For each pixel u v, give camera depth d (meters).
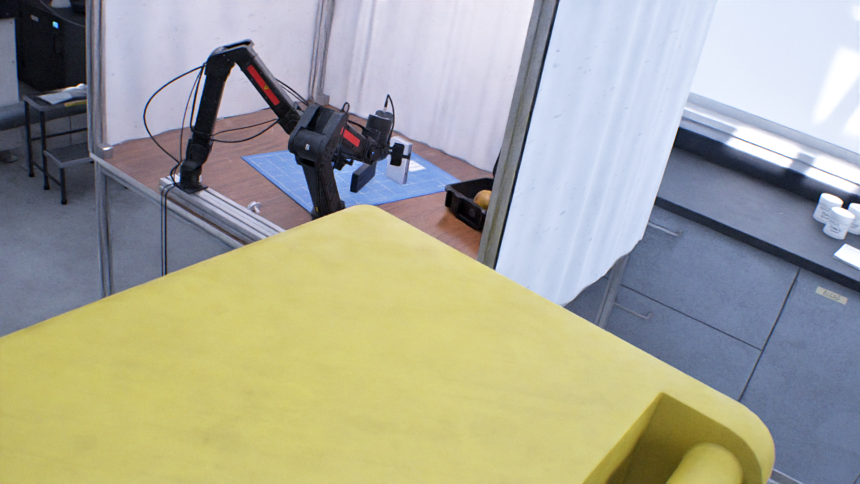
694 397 0.843
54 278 2.961
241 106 2.710
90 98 2.145
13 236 3.165
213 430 0.655
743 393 2.561
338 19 2.843
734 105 2.972
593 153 1.655
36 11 4.345
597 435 0.755
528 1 2.386
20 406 0.624
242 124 2.641
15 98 3.624
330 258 0.951
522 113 1.348
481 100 2.601
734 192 2.659
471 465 0.685
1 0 3.330
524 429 0.742
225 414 0.676
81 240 3.249
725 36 2.907
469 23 2.539
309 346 0.789
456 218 2.287
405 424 0.715
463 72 2.604
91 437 0.615
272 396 0.711
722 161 2.912
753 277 2.399
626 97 1.706
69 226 3.330
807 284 2.304
